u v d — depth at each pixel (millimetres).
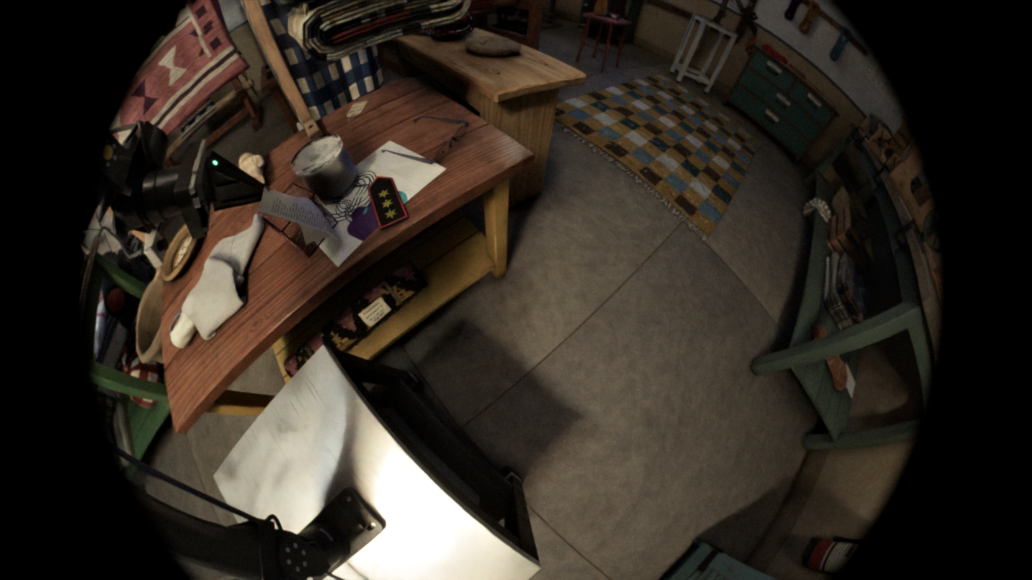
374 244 367
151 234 126
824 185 1156
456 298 890
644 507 622
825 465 489
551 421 741
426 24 256
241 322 304
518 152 456
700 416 740
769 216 1171
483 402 758
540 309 885
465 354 815
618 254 986
